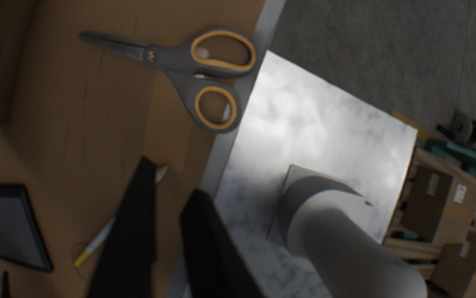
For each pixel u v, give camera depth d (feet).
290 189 1.283
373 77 4.354
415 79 4.625
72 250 0.603
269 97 1.339
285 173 1.331
